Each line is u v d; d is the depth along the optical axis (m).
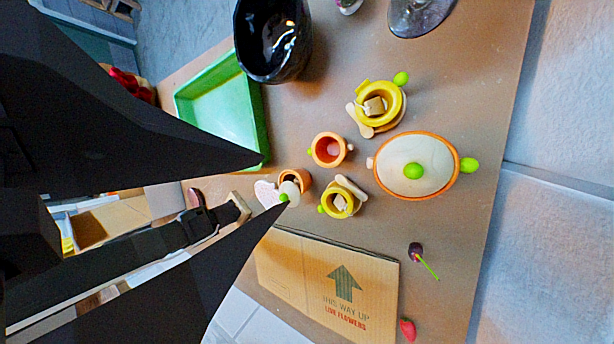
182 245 0.270
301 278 0.335
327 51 0.228
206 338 0.418
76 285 0.162
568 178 0.120
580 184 0.112
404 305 0.249
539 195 0.140
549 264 0.128
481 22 0.150
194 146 0.064
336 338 0.346
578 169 0.112
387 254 0.246
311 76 0.249
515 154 0.169
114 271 0.189
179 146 0.061
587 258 0.104
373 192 0.237
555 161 0.128
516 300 0.158
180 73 0.446
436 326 0.231
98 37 2.349
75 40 2.185
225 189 0.453
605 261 0.096
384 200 0.231
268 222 0.067
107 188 0.063
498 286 0.184
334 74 0.230
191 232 0.288
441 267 0.211
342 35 0.214
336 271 0.284
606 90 0.099
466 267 0.197
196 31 1.737
